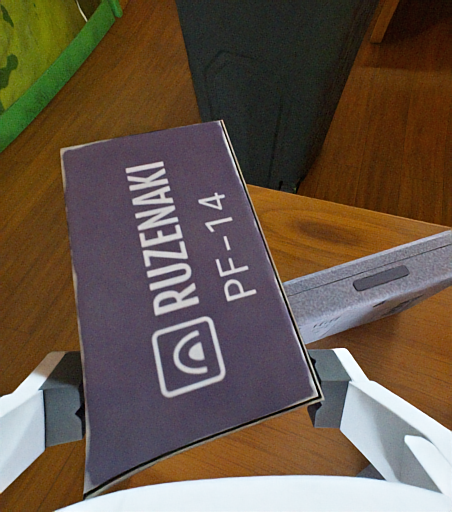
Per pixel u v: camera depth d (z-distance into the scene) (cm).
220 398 8.0
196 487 5.0
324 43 79.9
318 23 76.7
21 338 120.0
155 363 8.2
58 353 9.2
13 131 171.5
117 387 8.0
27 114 176.4
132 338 8.4
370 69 186.0
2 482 7.8
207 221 10.0
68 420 8.3
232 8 83.8
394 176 147.4
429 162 150.2
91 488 7.2
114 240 9.5
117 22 223.4
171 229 9.8
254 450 22.1
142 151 10.9
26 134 174.3
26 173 160.7
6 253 138.4
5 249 139.4
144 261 9.3
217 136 11.3
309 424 22.7
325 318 16.6
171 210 10.0
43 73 182.2
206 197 10.3
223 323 8.7
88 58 205.9
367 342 25.1
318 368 9.1
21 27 172.0
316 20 76.4
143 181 10.4
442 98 169.7
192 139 11.2
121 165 10.6
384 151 155.2
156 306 8.8
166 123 173.7
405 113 166.9
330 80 91.2
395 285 16.9
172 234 9.7
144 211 10.0
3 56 165.6
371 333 25.5
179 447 7.9
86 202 10.0
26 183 157.5
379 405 7.9
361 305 16.7
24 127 176.2
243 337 8.6
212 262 9.4
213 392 8.0
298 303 16.7
